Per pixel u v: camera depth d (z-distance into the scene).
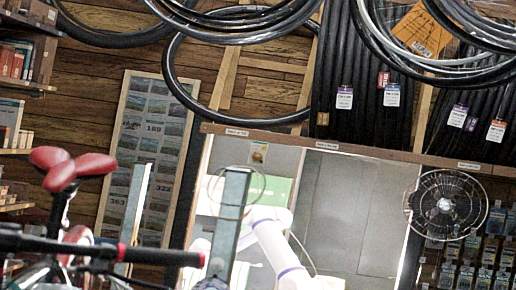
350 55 5.261
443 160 5.460
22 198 5.369
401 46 4.366
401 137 5.414
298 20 4.441
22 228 5.640
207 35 4.344
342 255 9.462
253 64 5.932
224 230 2.578
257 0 5.930
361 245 9.441
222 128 5.426
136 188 4.687
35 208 5.727
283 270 7.289
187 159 5.942
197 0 5.747
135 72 5.909
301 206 9.443
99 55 5.922
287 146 8.459
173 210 5.947
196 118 5.933
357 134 5.414
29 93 5.335
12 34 5.091
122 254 2.071
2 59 4.622
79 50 5.937
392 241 9.446
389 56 4.605
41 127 5.932
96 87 5.929
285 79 5.952
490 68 4.434
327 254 9.465
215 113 5.472
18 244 2.008
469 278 5.906
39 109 5.927
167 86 5.551
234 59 5.926
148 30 5.807
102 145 5.944
